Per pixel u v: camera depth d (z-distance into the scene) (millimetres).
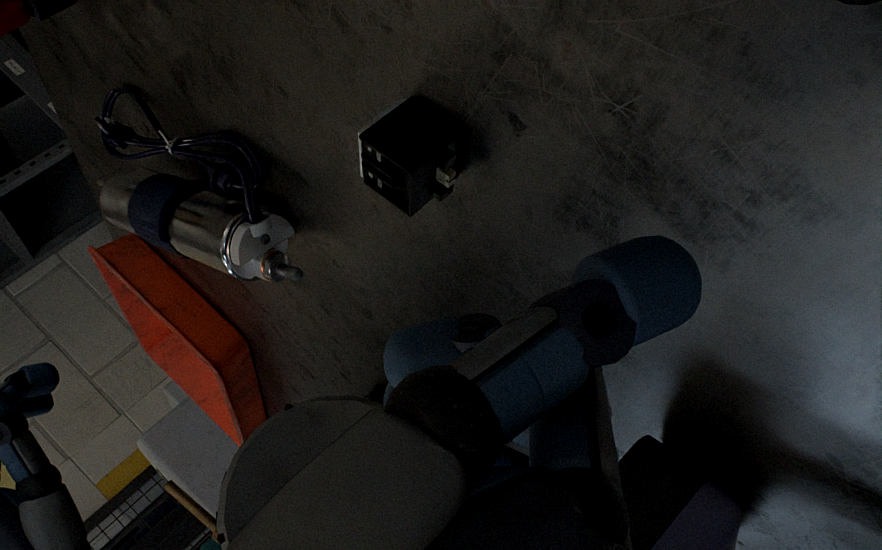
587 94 230
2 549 328
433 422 102
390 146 278
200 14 375
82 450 2338
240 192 503
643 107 218
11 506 333
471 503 100
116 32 471
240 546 94
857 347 220
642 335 121
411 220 361
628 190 244
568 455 110
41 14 466
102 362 2475
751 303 239
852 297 210
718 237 230
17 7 450
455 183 313
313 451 534
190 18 386
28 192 2683
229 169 456
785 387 253
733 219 222
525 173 276
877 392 226
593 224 268
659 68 205
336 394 671
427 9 255
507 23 234
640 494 298
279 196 459
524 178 279
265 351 756
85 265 2615
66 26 532
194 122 479
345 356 578
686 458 327
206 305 784
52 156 2269
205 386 1024
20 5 452
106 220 891
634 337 118
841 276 208
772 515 309
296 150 400
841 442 252
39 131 2503
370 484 95
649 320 119
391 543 91
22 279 2551
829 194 194
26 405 390
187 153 471
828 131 183
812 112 183
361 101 323
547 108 246
